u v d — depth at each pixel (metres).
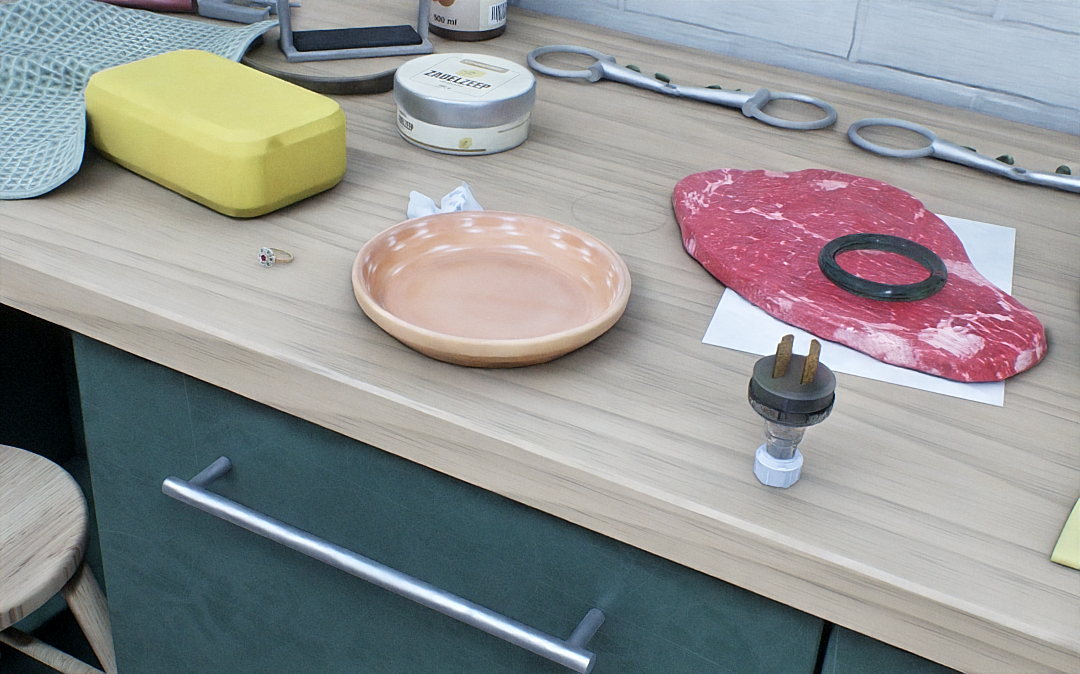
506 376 0.747
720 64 1.201
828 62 1.195
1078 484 0.694
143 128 0.898
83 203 0.894
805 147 1.051
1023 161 1.054
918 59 1.156
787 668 0.702
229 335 0.768
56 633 1.663
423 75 1.012
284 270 0.834
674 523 0.669
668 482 0.674
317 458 0.805
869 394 0.755
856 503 0.669
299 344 0.762
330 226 0.888
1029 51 1.110
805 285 0.822
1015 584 0.624
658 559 0.712
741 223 0.887
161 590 0.942
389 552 0.811
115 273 0.818
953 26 1.131
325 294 0.812
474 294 0.802
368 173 0.961
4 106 1.016
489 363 0.742
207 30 1.186
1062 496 0.684
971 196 0.992
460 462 0.721
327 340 0.768
